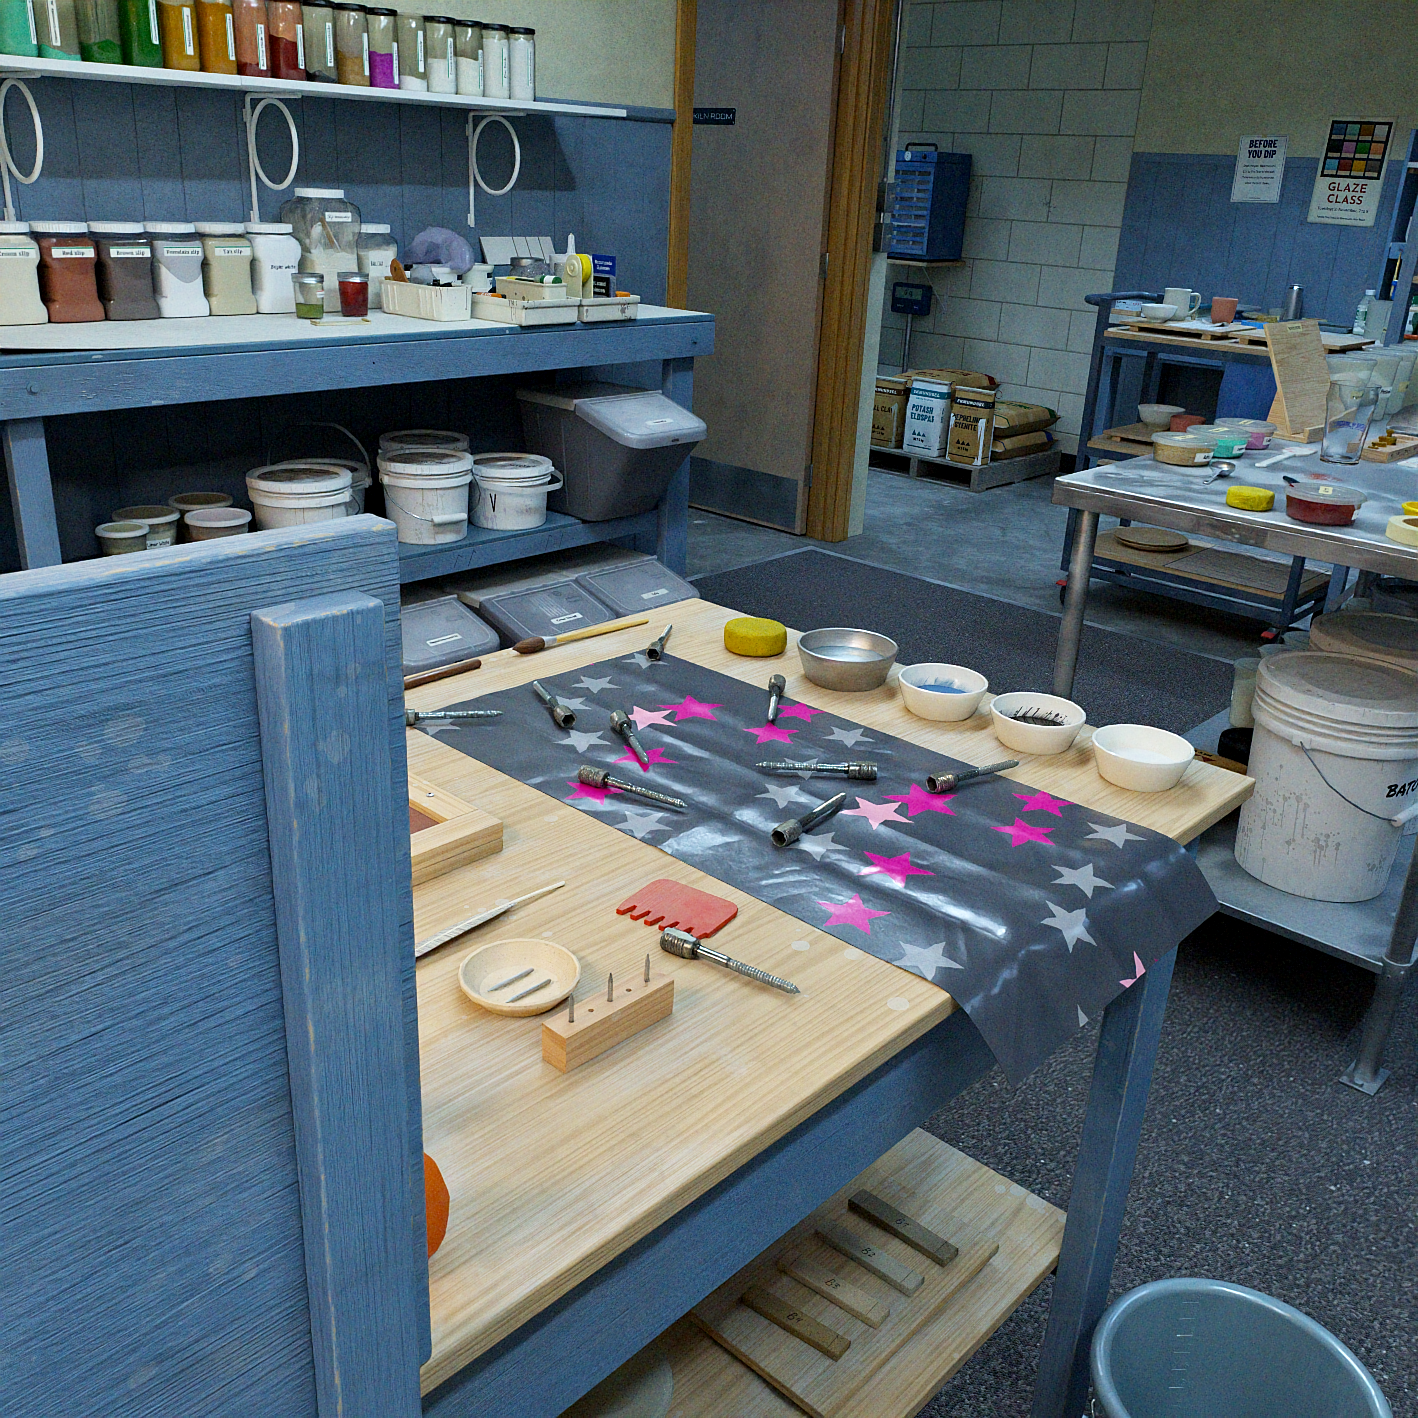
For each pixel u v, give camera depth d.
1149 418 4.541
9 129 2.815
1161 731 1.268
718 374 5.506
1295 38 5.684
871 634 1.482
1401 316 3.796
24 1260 0.439
